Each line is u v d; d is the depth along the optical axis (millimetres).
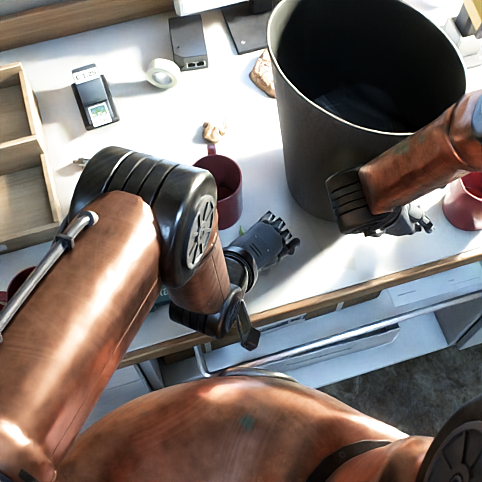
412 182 689
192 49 1177
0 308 989
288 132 930
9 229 1066
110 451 501
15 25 1180
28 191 1095
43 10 1174
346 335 1074
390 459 412
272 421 508
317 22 937
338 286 1029
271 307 1016
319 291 1026
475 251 1051
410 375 1877
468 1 1078
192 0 1127
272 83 1169
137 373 1092
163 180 497
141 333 1001
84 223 455
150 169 502
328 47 979
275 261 941
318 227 1071
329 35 960
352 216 787
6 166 1088
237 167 1008
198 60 1182
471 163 617
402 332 1811
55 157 1130
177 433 504
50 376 384
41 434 372
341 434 507
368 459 442
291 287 1029
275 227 944
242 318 889
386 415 1832
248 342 874
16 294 408
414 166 675
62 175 1116
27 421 365
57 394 384
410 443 420
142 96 1181
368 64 992
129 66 1208
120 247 452
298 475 482
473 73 1194
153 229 476
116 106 1172
